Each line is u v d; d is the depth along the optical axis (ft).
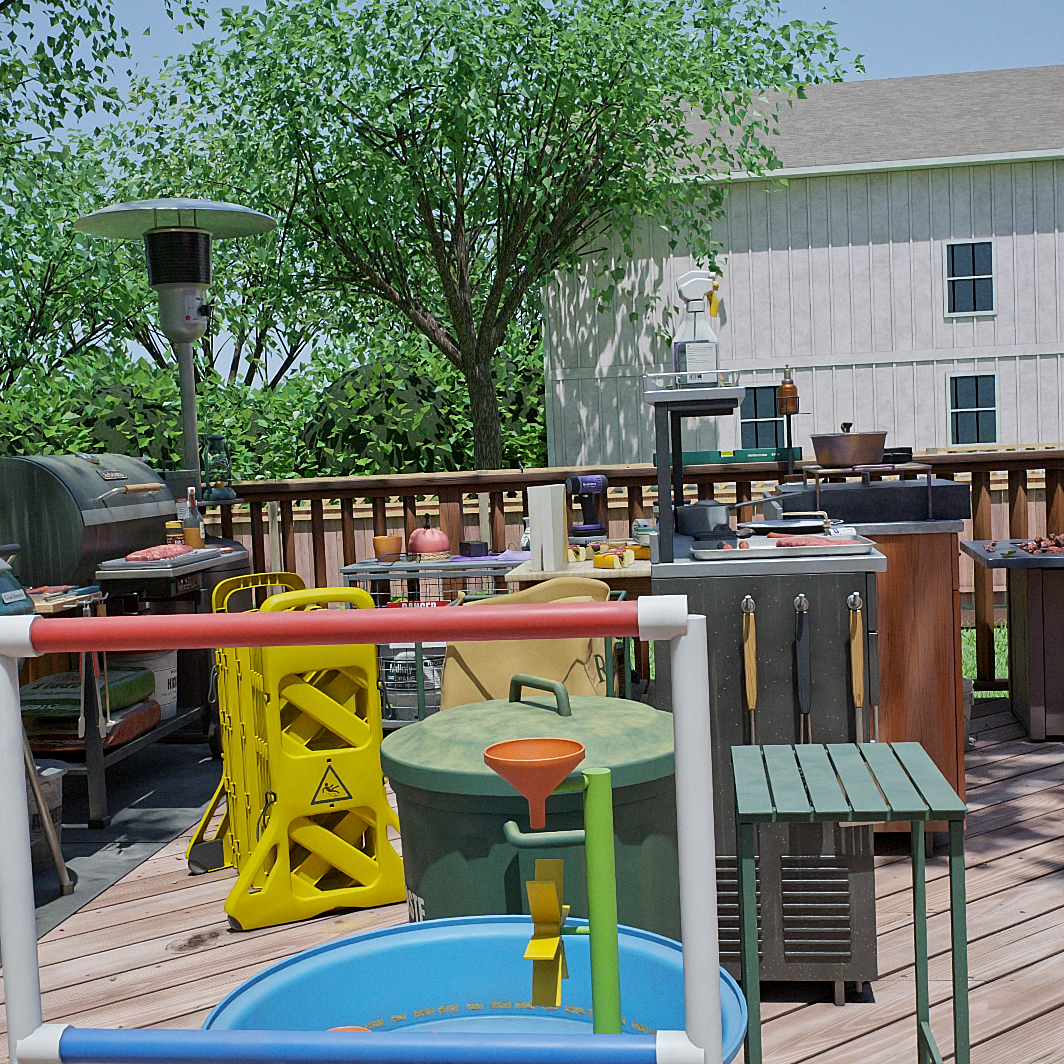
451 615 3.350
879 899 10.811
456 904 6.583
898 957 9.607
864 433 11.665
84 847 13.281
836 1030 8.481
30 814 12.397
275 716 10.743
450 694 8.318
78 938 10.767
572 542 14.705
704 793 3.302
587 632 3.309
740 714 8.779
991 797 13.621
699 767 3.292
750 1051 6.167
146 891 11.873
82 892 11.881
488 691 8.410
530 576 12.021
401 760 6.674
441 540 18.312
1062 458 17.856
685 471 18.496
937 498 11.662
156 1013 9.227
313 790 10.889
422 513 43.652
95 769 13.913
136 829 13.847
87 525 13.698
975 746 15.811
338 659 10.925
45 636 3.484
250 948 10.367
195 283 18.017
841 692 8.685
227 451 18.492
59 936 10.831
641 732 6.728
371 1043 3.462
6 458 13.652
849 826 8.739
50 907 11.516
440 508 19.058
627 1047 3.374
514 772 4.709
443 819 6.559
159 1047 3.529
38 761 12.866
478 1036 3.446
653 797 6.599
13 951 3.559
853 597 8.457
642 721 6.869
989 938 9.887
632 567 12.198
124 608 15.078
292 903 10.859
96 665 12.521
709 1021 3.333
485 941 6.008
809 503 11.805
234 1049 3.501
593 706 7.122
